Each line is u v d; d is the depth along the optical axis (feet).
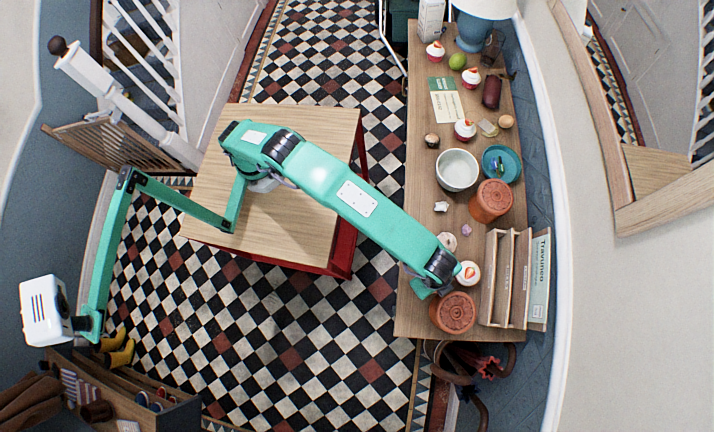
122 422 3.262
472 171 2.527
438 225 2.571
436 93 2.947
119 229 1.421
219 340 5.080
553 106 2.076
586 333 1.462
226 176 3.244
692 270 0.688
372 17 6.886
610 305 1.278
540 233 2.075
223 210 3.129
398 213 1.534
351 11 7.056
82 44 4.370
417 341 4.692
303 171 1.542
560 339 1.683
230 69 6.505
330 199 1.506
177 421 3.927
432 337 2.318
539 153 2.388
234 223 2.786
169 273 5.578
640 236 1.090
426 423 4.263
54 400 2.514
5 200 3.185
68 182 4.899
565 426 1.371
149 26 4.684
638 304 1.036
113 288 5.668
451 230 2.544
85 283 5.457
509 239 2.175
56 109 4.195
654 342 0.850
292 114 3.361
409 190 2.691
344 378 4.663
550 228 2.150
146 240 5.876
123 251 5.890
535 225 2.436
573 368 1.507
